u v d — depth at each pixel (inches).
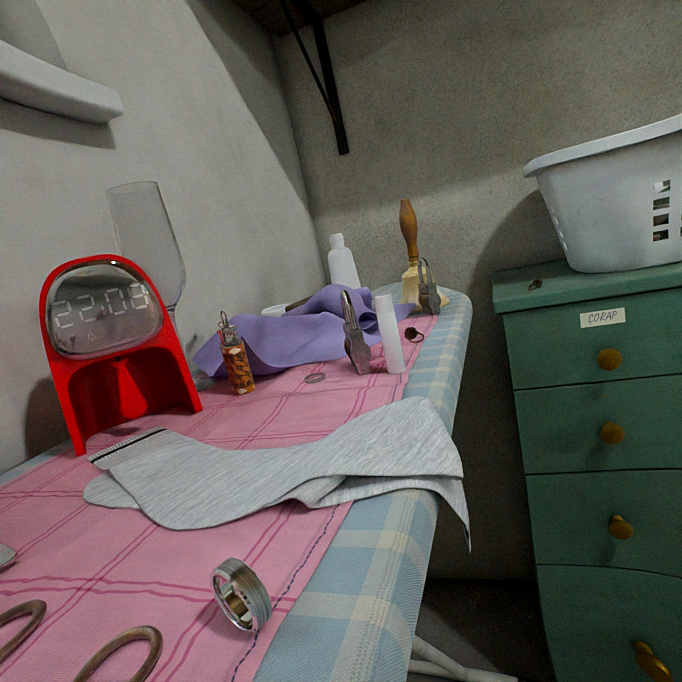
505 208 39.04
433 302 22.68
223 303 28.64
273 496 8.56
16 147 17.23
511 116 37.06
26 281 16.79
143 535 8.59
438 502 8.85
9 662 6.51
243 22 36.46
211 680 5.19
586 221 27.21
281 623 5.81
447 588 49.17
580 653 31.99
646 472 27.35
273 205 37.17
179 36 27.97
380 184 41.84
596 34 34.02
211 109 30.38
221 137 31.12
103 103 19.48
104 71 21.83
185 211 26.38
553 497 29.64
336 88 40.87
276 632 5.68
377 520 7.56
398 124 40.02
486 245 40.30
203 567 7.26
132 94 23.41
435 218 41.08
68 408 13.36
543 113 36.27
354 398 13.14
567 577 30.79
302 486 8.31
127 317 13.88
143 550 8.09
